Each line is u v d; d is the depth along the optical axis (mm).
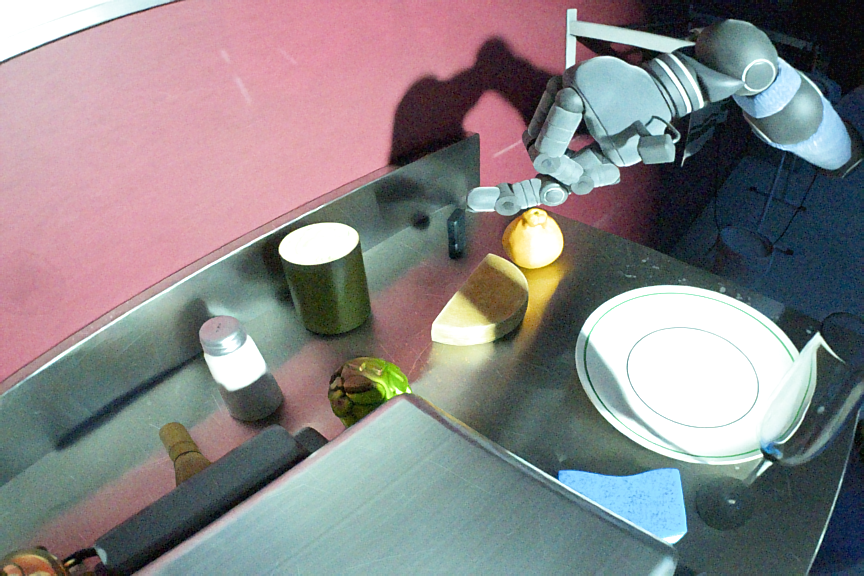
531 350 522
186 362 523
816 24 4694
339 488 273
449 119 711
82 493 379
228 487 283
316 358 524
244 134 485
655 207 1716
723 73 348
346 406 408
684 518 330
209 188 484
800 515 333
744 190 2663
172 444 400
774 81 346
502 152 848
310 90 518
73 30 285
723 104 1225
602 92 365
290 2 439
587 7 838
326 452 295
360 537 247
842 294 1879
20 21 248
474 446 294
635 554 228
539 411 459
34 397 383
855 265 2050
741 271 1792
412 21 569
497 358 515
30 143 316
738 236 1889
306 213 570
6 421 362
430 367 510
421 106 657
